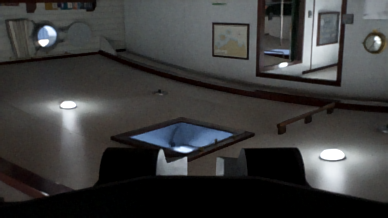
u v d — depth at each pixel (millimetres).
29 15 5093
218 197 110
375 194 1945
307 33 5580
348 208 110
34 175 2302
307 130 3165
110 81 4793
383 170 2242
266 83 4784
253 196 110
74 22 5543
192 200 110
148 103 4072
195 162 2588
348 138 2896
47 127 3325
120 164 151
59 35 5417
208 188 110
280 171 149
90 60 5558
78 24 5465
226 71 5111
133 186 110
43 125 3367
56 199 111
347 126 3210
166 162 169
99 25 5826
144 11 5815
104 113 3722
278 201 110
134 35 6032
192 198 110
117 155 154
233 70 5042
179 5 5393
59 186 2148
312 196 110
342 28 4116
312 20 5622
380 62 3953
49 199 111
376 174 2194
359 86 4120
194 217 111
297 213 110
